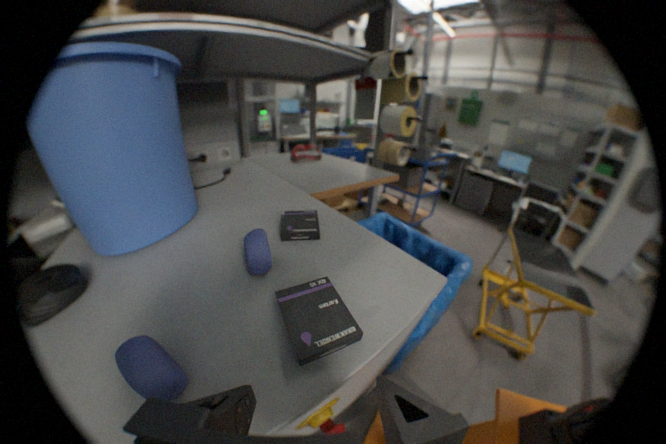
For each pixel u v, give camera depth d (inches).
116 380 3.89
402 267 10.54
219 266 9.85
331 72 32.50
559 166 77.73
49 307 4.51
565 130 68.13
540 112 75.87
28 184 10.62
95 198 7.24
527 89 123.20
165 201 11.10
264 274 9.64
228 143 29.35
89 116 5.40
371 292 8.95
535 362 32.57
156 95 8.30
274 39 14.49
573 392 22.93
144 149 8.69
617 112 33.33
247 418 2.86
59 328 4.40
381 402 3.27
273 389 5.05
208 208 16.13
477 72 153.38
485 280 53.19
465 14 124.99
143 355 3.57
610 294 45.78
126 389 3.79
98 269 8.14
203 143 26.69
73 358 3.75
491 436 8.04
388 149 29.21
